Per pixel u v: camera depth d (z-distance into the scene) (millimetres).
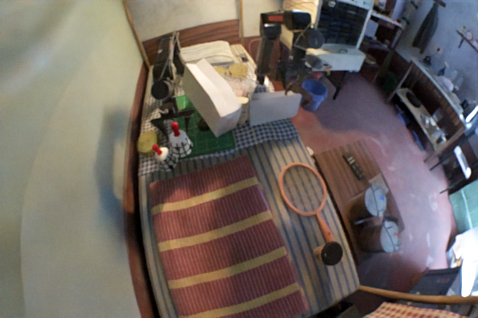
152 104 957
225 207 641
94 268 322
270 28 608
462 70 541
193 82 712
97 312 230
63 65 331
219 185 685
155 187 663
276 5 1078
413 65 1023
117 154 678
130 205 680
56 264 195
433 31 700
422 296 161
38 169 232
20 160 172
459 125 648
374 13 881
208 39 1208
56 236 235
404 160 1235
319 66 439
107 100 646
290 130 812
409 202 1024
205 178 702
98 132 552
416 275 657
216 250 561
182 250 552
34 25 142
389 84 1637
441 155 1160
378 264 832
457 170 895
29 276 98
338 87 1484
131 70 962
